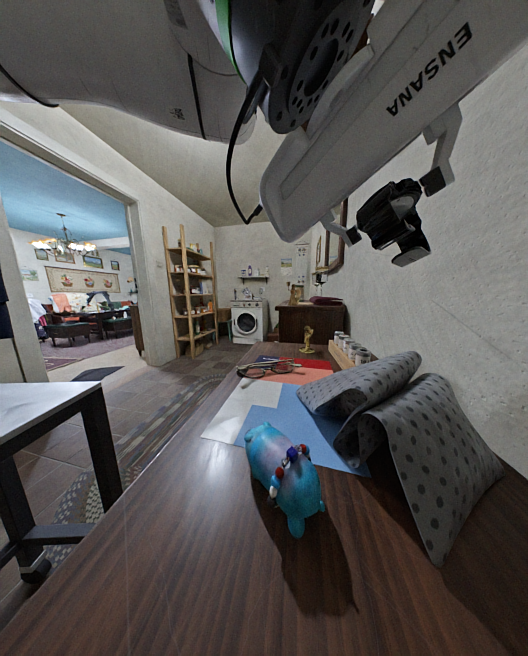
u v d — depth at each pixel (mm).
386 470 138
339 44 121
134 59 179
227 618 75
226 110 209
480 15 86
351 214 673
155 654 68
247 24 108
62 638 71
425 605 78
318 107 122
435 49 96
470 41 90
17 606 484
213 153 1589
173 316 2262
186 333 2605
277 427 182
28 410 329
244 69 131
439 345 239
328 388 182
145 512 112
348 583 84
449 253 227
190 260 2655
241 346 2877
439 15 92
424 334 268
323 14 101
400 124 116
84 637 71
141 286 1948
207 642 70
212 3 115
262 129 1361
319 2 94
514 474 134
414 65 102
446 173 123
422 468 100
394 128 118
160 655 68
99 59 180
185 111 213
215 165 1737
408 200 147
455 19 89
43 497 746
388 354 373
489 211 180
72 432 1099
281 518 109
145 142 1468
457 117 108
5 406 342
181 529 104
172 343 2319
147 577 87
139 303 1998
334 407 185
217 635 72
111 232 3564
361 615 76
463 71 96
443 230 238
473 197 197
